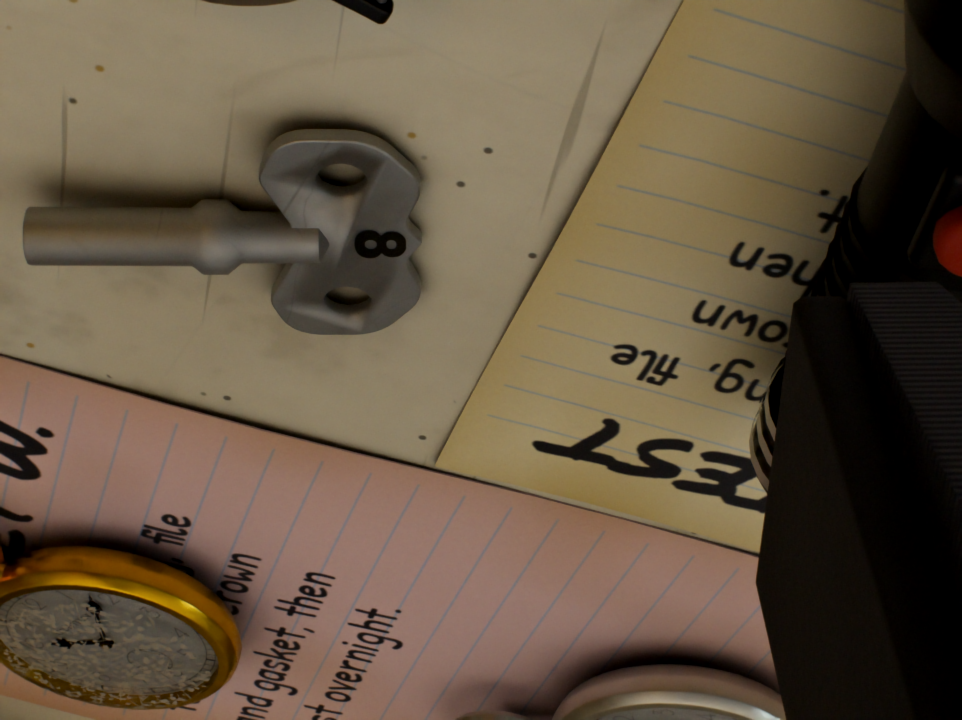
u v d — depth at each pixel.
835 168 0.262
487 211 0.276
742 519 0.329
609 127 0.260
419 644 0.376
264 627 0.378
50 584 0.349
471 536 0.344
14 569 0.353
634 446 0.317
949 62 0.207
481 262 0.285
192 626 0.356
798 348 0.070
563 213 0.275
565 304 0.289
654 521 0.334
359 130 0.266
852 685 0.062
